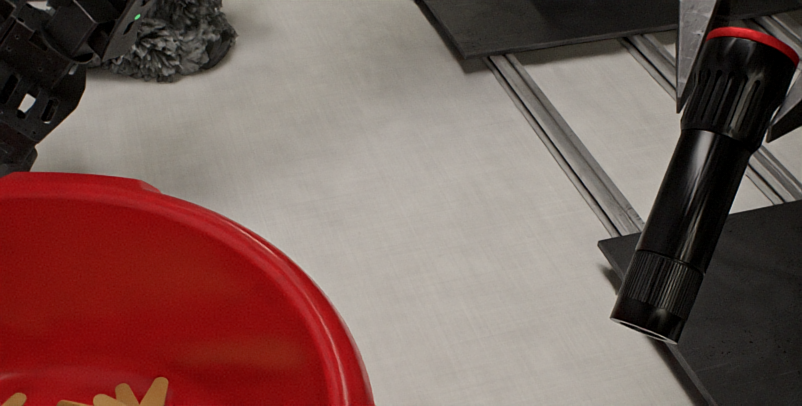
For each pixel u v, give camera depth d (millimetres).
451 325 694
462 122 885
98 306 610
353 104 902
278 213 782
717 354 644
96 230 577
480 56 929
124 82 919
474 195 806
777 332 661
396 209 789
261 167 826
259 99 903
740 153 372
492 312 705
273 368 550
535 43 941
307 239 759
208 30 918
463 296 717
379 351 674
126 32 675
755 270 707
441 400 643
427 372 661
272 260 525
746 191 820
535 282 730
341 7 1039
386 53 971
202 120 876
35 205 570
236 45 975
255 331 554
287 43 980
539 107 869
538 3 1002
